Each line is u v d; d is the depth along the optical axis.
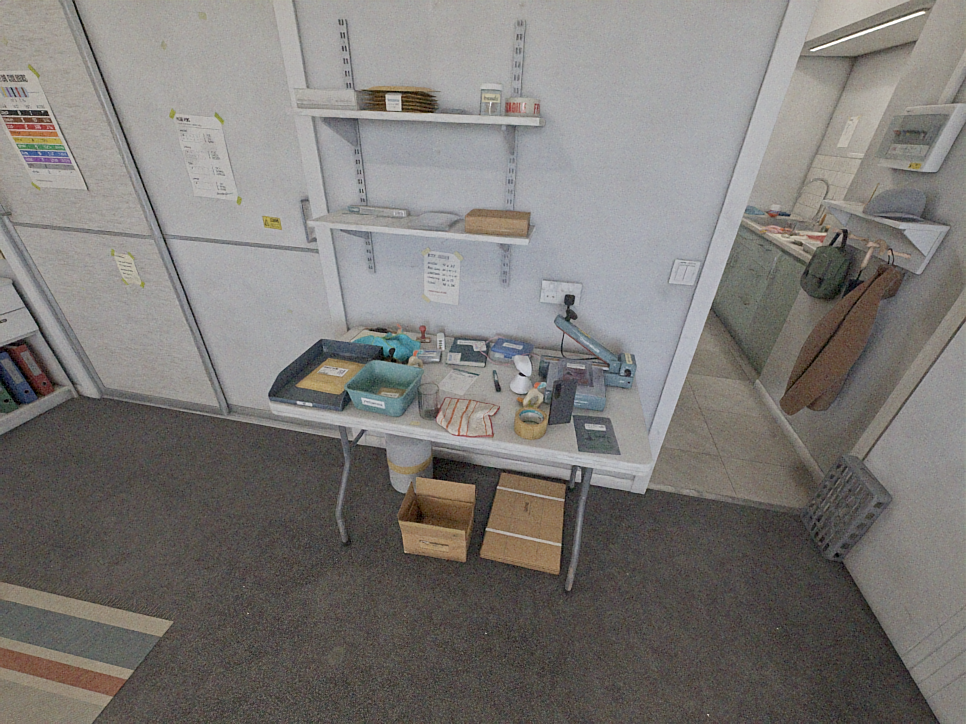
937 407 1.370
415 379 1.265
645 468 1.099
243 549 1.640
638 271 1.449
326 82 1.338
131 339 2.188
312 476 1.987
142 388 2.384
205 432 2.232
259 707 1.205
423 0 1.178
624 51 1.146
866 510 1.525
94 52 1.495
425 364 1.511
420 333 1.770
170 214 1.784
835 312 1.898
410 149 1.392
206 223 1.771
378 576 1.564
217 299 1.976
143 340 2.174
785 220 3.577
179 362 2.206
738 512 1.894
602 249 1.435
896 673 1.344
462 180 1.410
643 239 1.391
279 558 1.613
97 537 1.662
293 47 1.290
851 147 3.143
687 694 1.272
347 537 1.654
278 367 2.128
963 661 1.185
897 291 1.753
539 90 1.233
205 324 2.076
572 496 1.940
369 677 1.280
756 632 1.439
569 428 1.220
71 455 2.048
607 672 1.316
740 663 1.352
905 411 1.489
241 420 2.327
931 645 1.282
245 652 1.326
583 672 1.313
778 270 2.828
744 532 1.800
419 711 1.210
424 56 1.247
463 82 1.261
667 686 1.288
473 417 1.228
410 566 1.604
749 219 3.483
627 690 1.275
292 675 1.277
